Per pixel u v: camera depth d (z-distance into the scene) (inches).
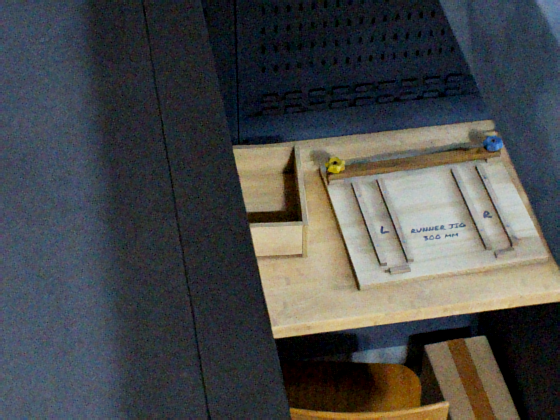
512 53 20.15
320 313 100.08
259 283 30.77
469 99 114.77
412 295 101.51
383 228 105.84
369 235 105.07
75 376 28.72
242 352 29.25
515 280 102.76
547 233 19.49
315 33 106.74
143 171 33.59
